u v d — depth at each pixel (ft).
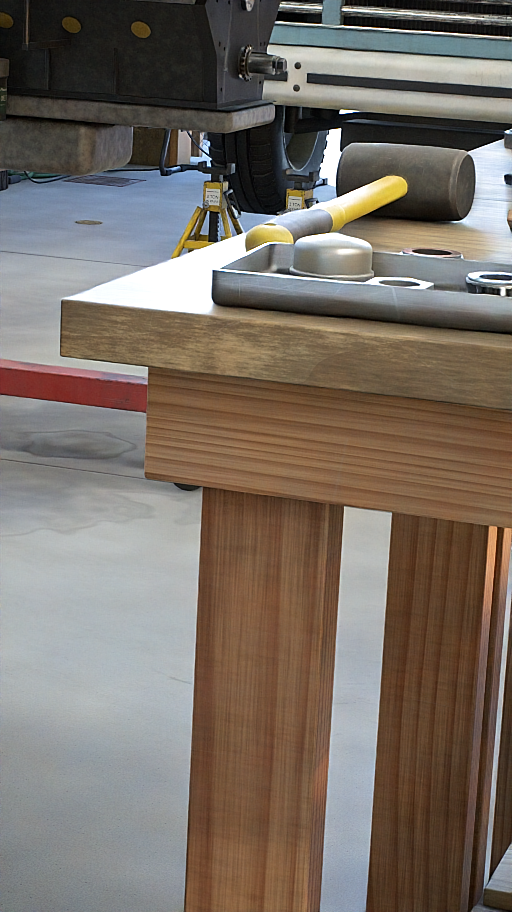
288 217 5.013
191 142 31.114
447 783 6.457
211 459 4.579
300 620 4.733
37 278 21.241
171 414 4.587
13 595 11.636
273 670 4.779
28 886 8.238
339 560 4.786
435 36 21.067
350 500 4.498
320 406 4.475
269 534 4.713
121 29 13.515
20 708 10.030
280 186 23.856
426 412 4.405
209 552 4.768
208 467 4.585
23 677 10.428
